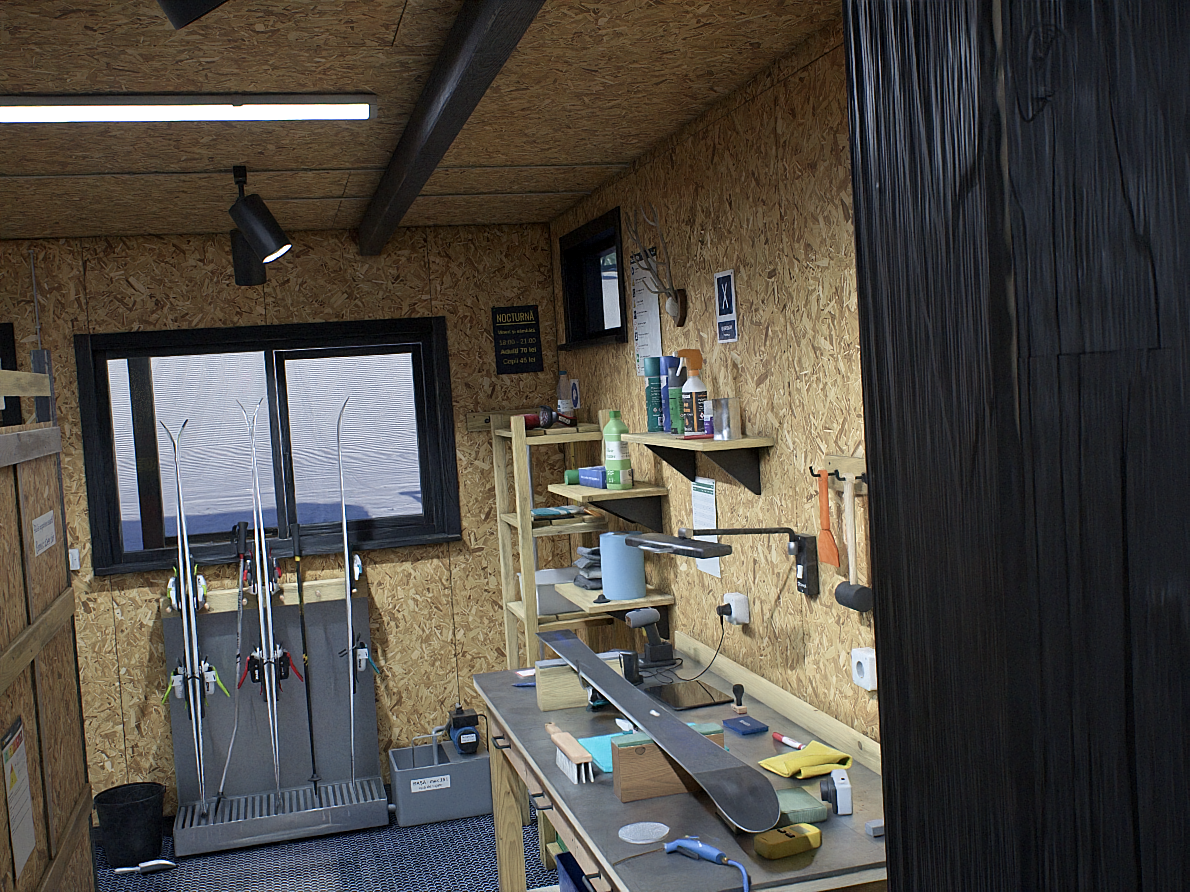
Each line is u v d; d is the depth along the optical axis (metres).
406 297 5.322
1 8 2.284
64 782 3.158
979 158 0.388
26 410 4.952
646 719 2.739
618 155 4.077
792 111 2.958
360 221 5.092
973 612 0.412
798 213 2.969
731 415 3.225
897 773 0.473
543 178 4.402
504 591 4.948
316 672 5.256
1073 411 0.392
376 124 3.405
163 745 5.137
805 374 3.000
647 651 3.822
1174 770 0.407
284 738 5.232
